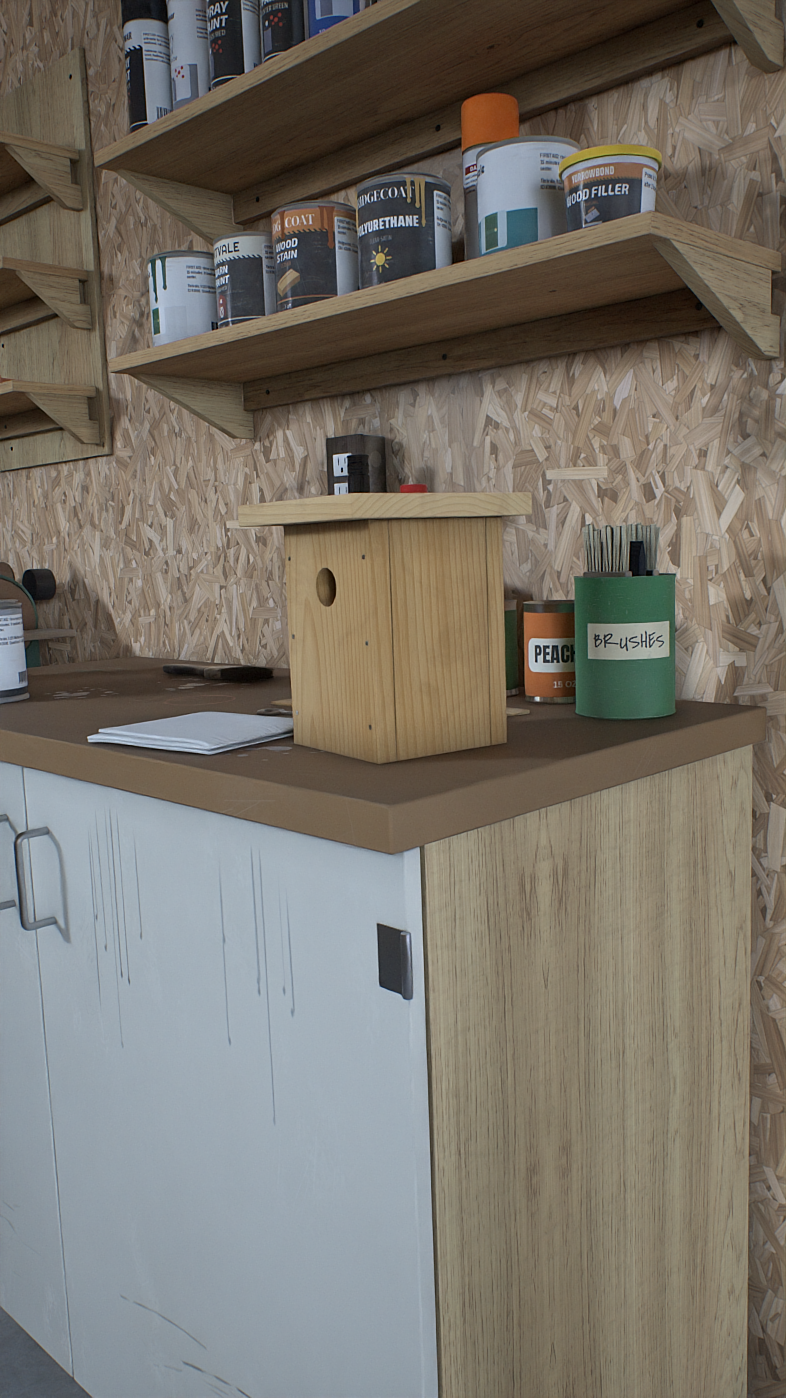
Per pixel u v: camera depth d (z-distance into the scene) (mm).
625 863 1008
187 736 1031
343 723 959
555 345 1282
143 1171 1140
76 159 1942
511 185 1114
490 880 874
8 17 2076
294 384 1609
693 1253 1153
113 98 1872
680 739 1037
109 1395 1261
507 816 865
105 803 1101
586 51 1207
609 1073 1015
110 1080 1166
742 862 1164
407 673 929
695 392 1189
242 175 1572
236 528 1782
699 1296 1169
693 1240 1151
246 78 1278
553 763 903
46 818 1194
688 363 1190
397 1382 887
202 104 1340
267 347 1406
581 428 1296
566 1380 1003
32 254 2099
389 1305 882
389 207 1211
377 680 913
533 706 1213
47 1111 1284
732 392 1159
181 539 1893
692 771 1078
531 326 1303
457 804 823
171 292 1491
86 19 1899
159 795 982
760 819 1198
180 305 1491
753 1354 1289
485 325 1316
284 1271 981
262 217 1634
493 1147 902
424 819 799
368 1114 871
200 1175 1062
